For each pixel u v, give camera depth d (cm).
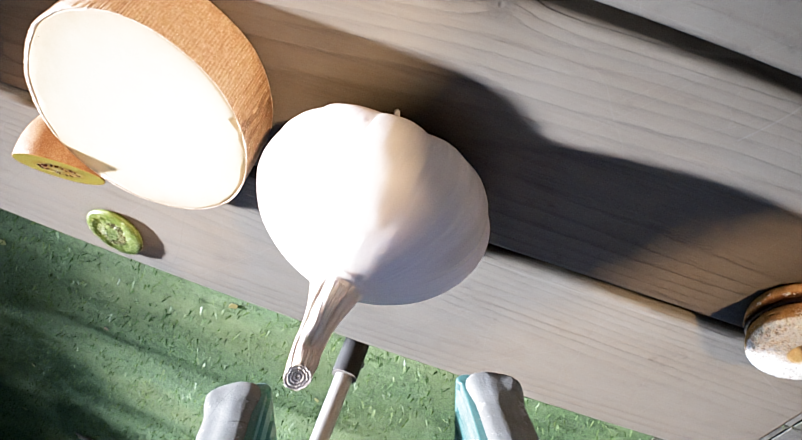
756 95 23.1
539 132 27.7
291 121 26.3
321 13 26.3
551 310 36.8
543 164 28.9
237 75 27.4
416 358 45.5
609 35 23.3
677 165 26.7
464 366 44.4
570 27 23.5
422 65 26.8
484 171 30.3
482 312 38.9
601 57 24.1
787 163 24.8
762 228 27.7
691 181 27.1
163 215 41.2
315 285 25.5
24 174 42.9
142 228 43.3
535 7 23.5
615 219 30.1
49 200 44.4
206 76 26.1
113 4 25.1
